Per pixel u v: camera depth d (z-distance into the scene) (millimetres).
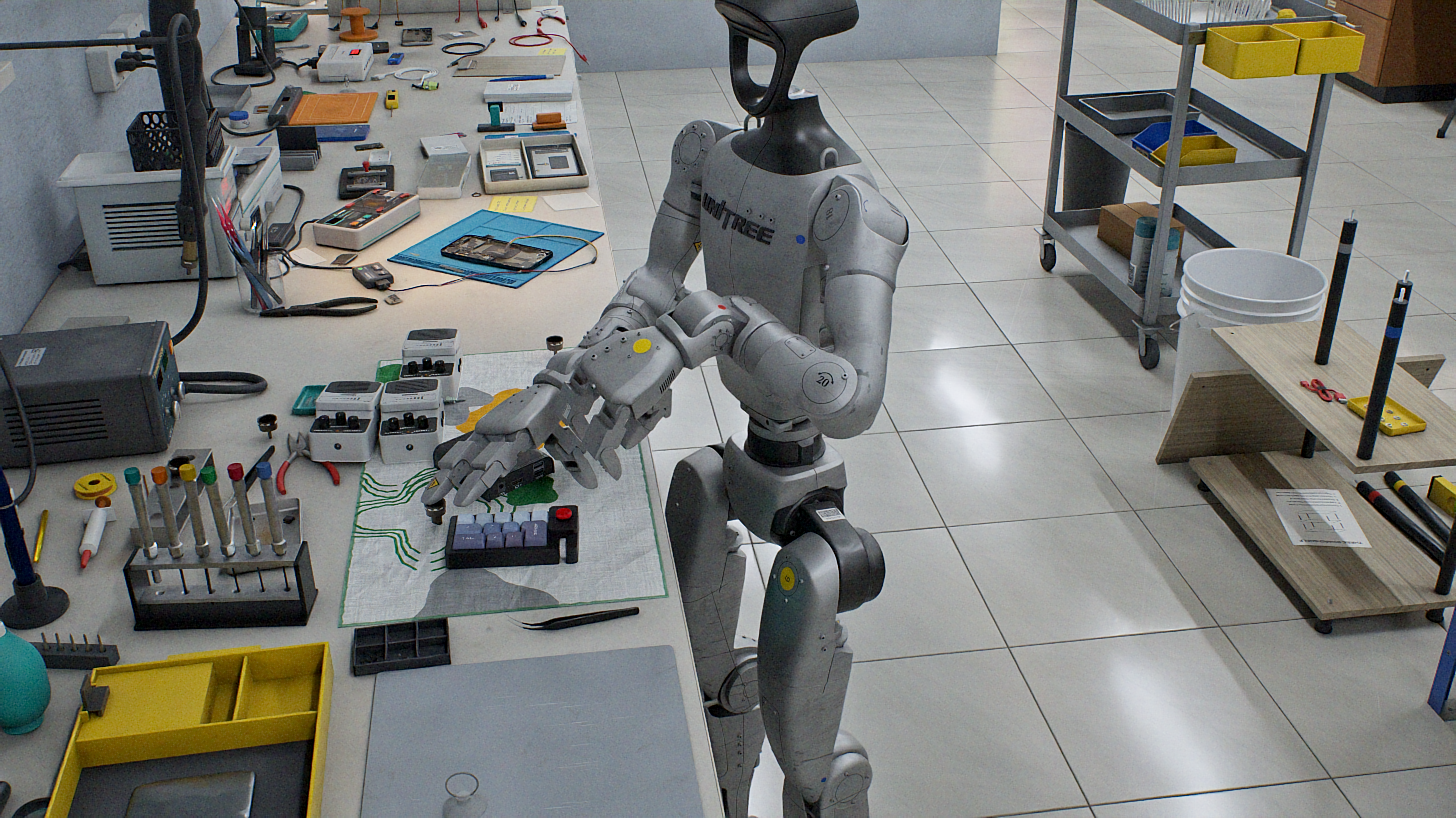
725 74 5976
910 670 2530
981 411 3371
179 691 1233
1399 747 2349
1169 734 2379
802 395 1336
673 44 6001
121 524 1522
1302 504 2892
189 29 1790
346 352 1885
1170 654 2566
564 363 1525
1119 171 4295
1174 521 2950
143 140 2067
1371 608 2583
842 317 1355
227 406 1754
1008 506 3005
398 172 2519
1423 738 2367
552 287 2071
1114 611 2679
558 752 1203
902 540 2894
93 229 2037
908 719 2415
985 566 2811
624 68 6018
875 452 3205
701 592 1820
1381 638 2604
